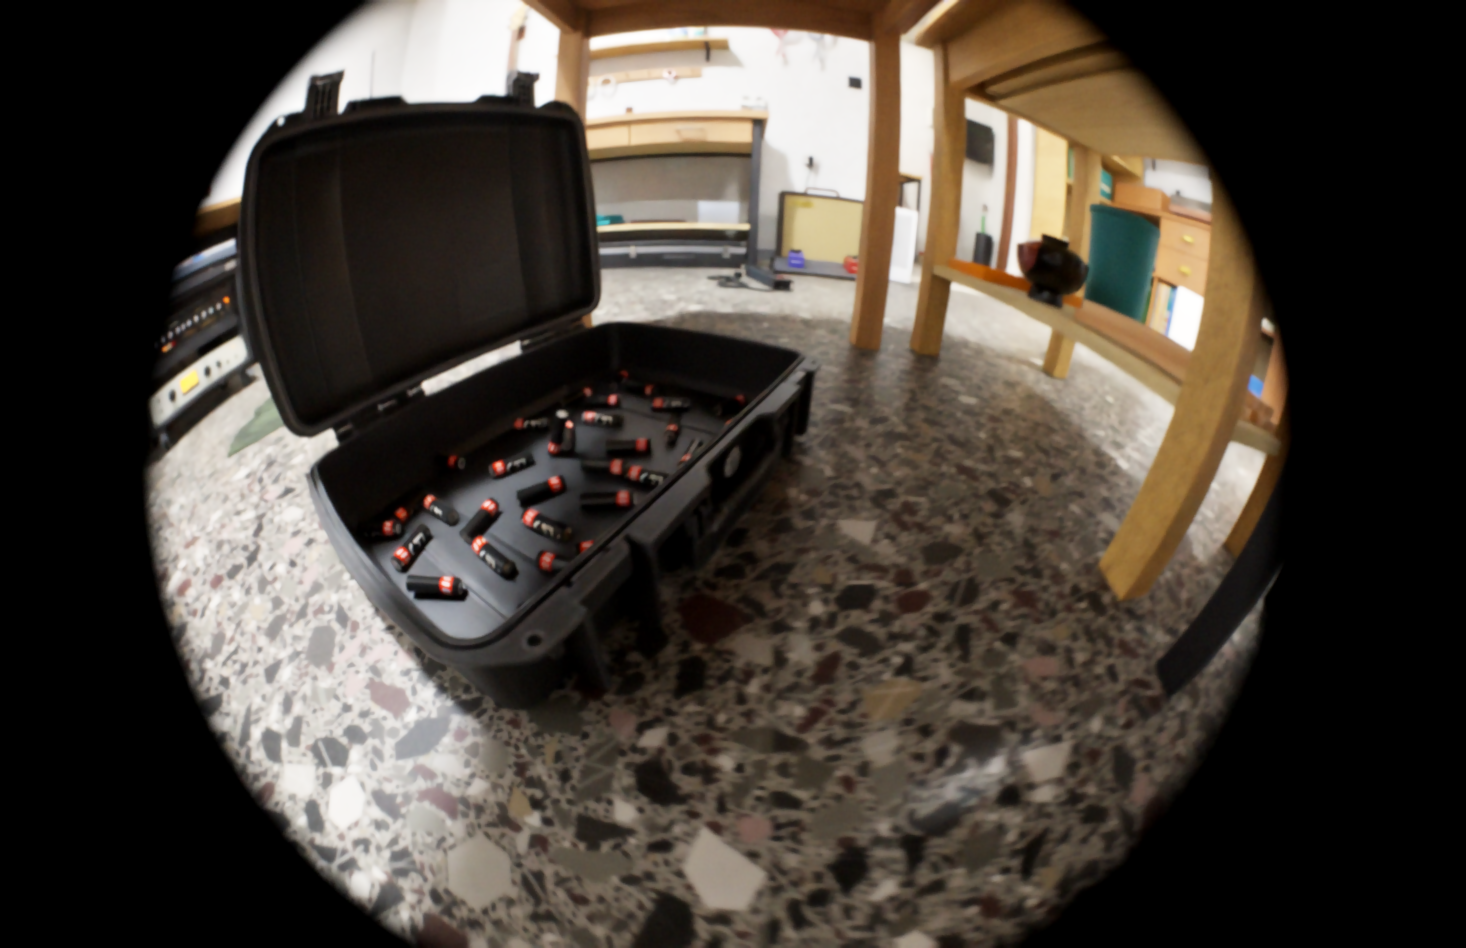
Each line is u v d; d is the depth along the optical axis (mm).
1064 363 798
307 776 116
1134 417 664
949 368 774
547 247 540
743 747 203
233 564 237
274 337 234
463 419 438
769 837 155
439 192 363
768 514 383
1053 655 231
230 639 166
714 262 1823
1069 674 213
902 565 327
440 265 401
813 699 230
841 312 1130
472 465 423
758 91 1693
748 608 293
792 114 1756
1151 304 1273
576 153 501
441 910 84
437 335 425
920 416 571
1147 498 241
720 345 561
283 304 236
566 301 601
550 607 183
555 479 383
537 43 1478
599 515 364
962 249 3723
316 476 256
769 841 153
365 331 337
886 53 494
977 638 258
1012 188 2874
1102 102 282
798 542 352
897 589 305
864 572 322
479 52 1454
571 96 580
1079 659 222
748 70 1623
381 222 312
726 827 161
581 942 93
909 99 2912
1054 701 198
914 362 785
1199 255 815
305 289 255
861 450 484
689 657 257
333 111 188
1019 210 1902
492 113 356
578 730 205
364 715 175
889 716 215
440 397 403
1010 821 135
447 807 144
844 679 241
